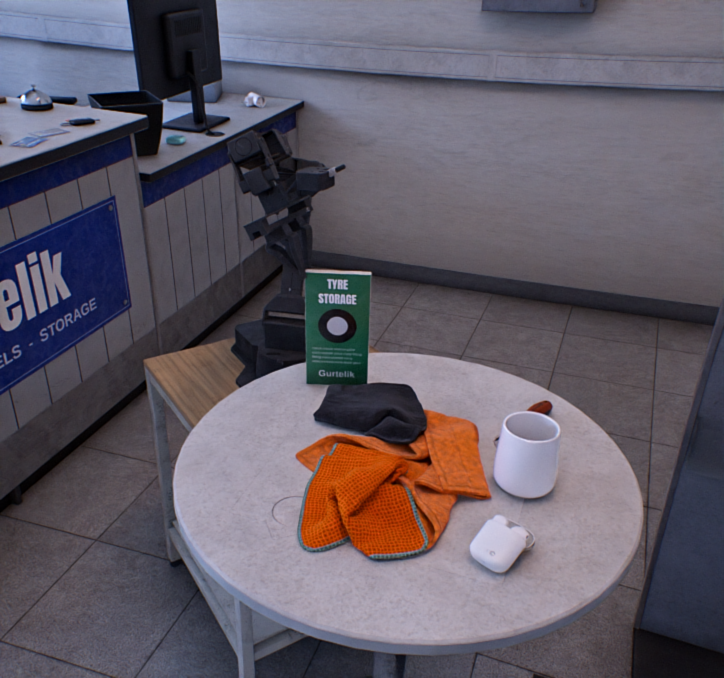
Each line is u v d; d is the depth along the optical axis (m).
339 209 3.511
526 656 1.752
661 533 1.663
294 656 1.740
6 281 1.941
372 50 3.093
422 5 3.003
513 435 1.030
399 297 3.394
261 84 3.371
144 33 2.581
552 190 3.146
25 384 2.075
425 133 3.217
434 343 3.024
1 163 1.808
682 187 2.982
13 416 2.057
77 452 2.386
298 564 0.958
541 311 3.282
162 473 1.816
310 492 1.071
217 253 2.916
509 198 3.220
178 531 1.863
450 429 1.162
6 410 2.029
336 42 3.133
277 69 3.315
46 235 2.041
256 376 1.600
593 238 3.179
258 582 0.933
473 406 1.274
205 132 2.818
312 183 1.137
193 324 2.841
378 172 3.365
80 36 3.519
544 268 3.306
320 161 3.437
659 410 2.627
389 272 3.560
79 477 2.281
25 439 2.116
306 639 1.779
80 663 1.728
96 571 1.960
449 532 1.011
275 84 3.348
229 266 3.026
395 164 3.322
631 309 3.253
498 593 0.923
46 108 2.270
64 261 2.122
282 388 1.317
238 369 1.653
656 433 2.510
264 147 1.177
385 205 3.424
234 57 3.307
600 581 0.944
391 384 1.305
